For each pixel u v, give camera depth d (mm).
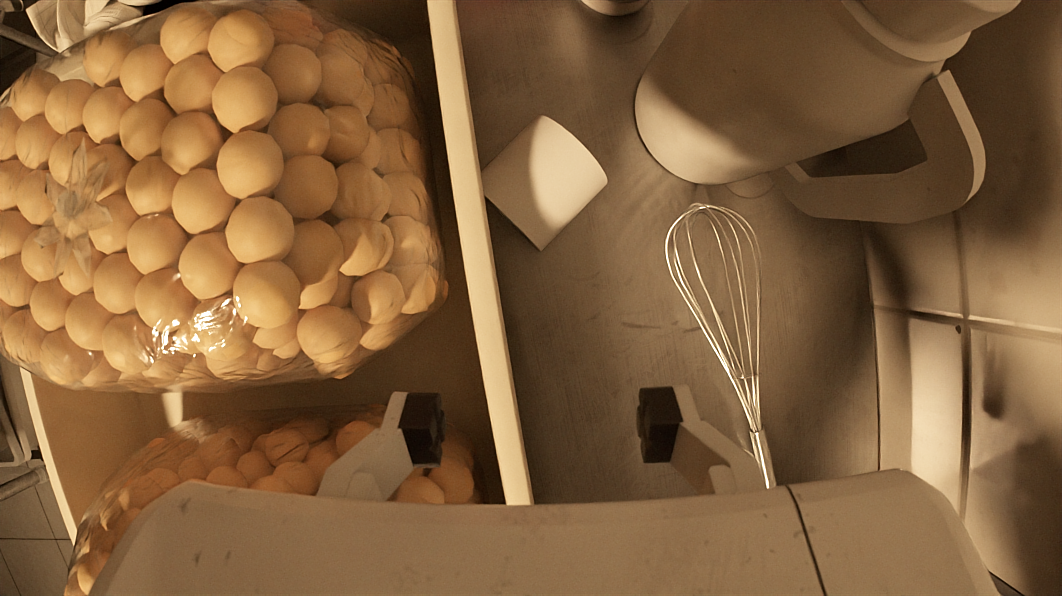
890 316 367
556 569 86
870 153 350
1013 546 236
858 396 373
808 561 81
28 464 1270
